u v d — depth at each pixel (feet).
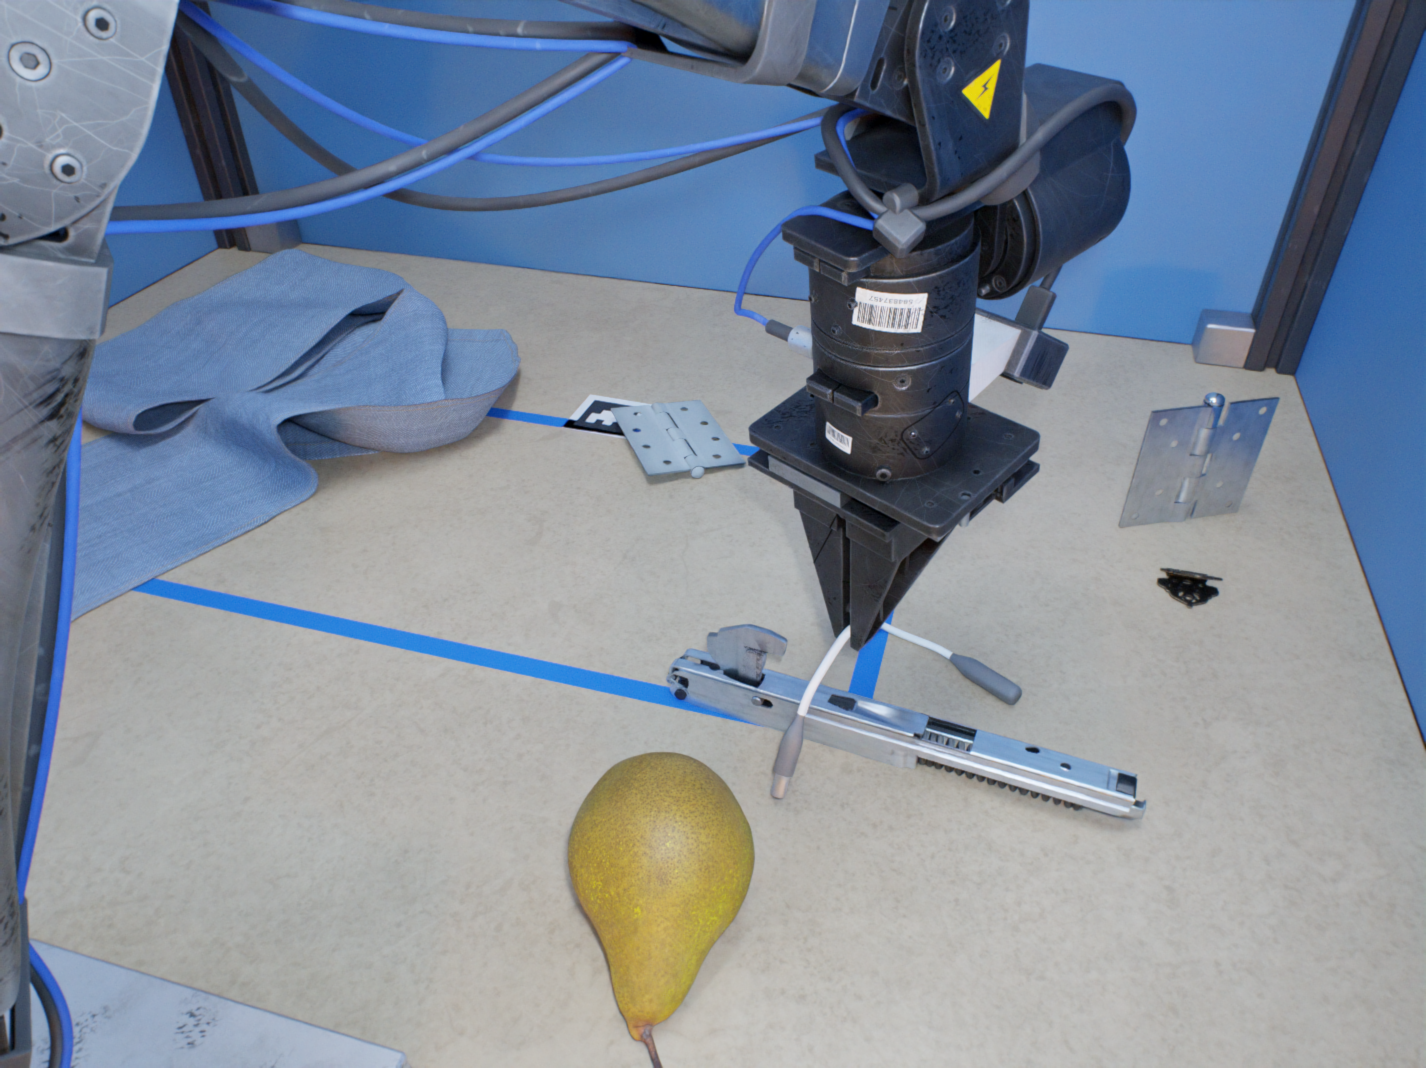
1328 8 2.437
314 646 1.952
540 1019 1.367
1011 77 1.039
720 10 0.816
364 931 1.471
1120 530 2.252
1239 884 1.533
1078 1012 1.375
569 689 1.860
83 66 0.558
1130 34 2.578
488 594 2.076
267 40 3.226
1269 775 1.700
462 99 3.162
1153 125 2.682
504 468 2.453
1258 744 1.755
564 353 2.940
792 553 2.185
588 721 1.797
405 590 2.086
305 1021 1.309
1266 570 2.139
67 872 1.550
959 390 1.283
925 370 1.225
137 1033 1.292
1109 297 2.972
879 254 1.116
